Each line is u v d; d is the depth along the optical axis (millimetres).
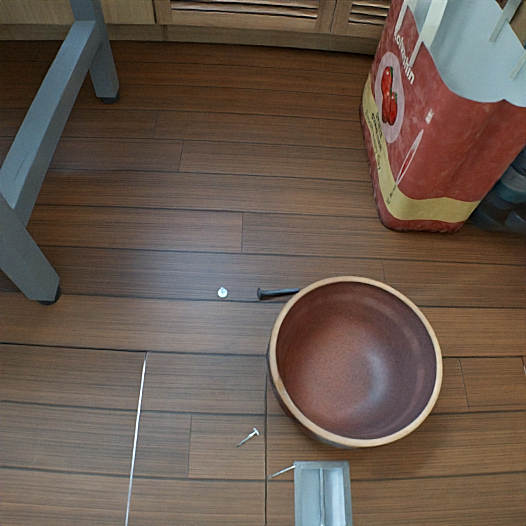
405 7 709
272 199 882
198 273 782
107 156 914
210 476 608
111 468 602
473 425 671
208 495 594
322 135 992
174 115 994
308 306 666
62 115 698
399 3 751
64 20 1030
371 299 674
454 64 908
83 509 569
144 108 1001
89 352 690
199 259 797
